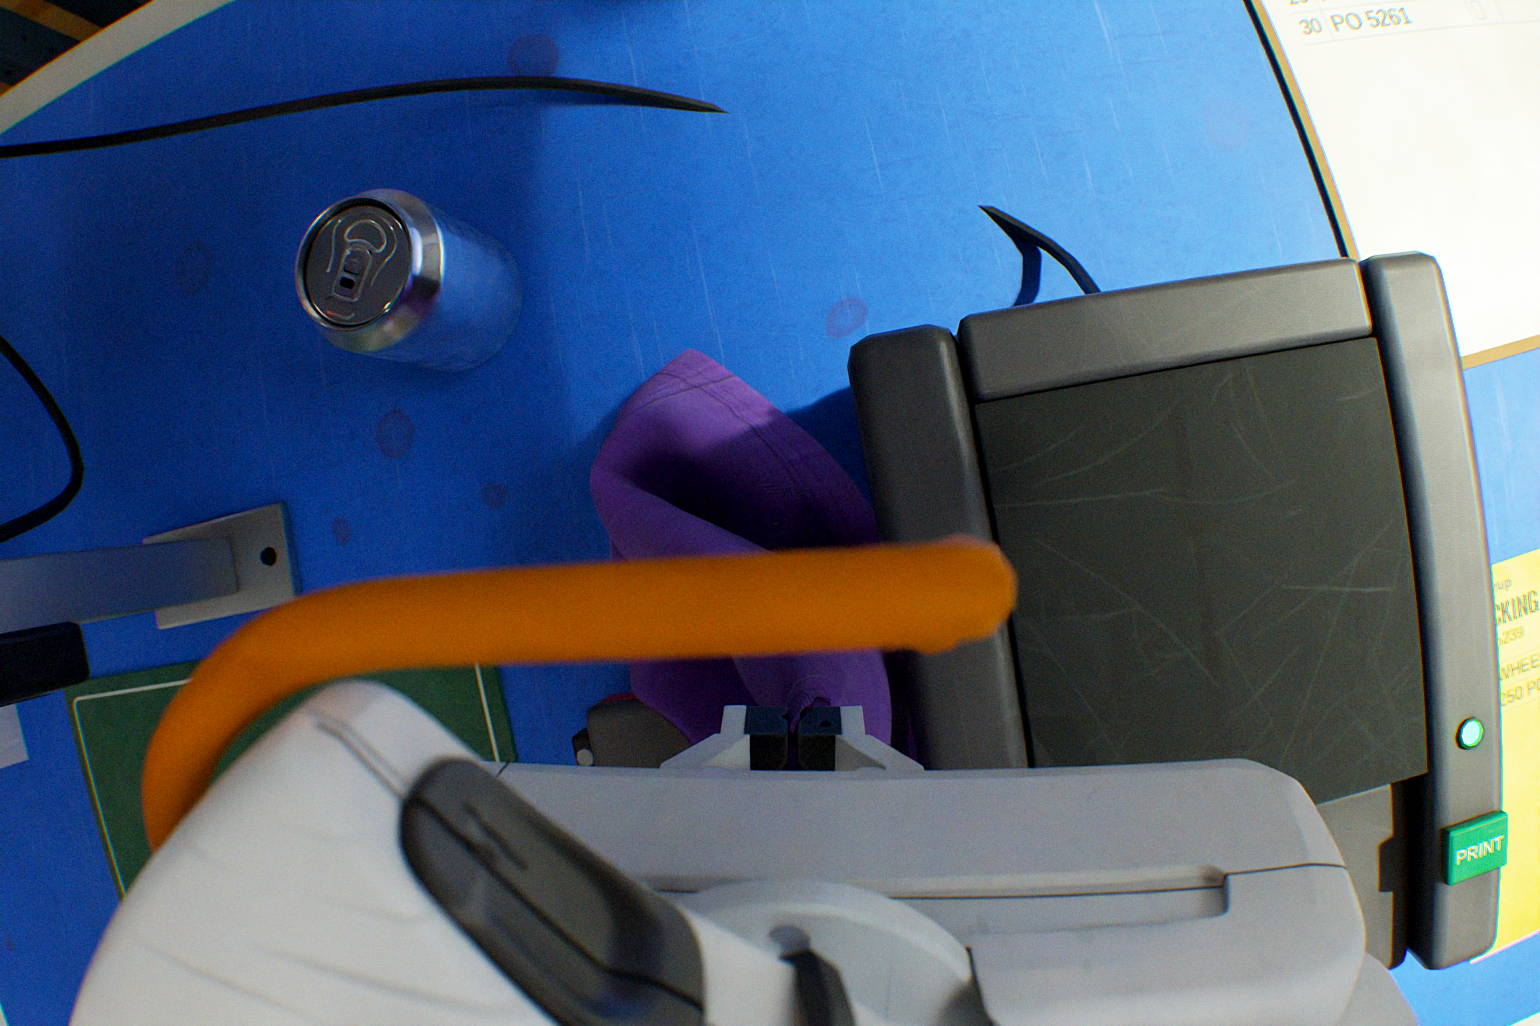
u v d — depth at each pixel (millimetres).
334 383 517
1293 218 457
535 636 82
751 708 252
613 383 499
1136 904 166
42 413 544
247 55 517
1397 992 149
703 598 80
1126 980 144
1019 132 471
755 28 483
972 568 79
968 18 471
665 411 440
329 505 520
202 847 81
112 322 534
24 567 358
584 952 87
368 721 88
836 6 478
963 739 323
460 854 84
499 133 500
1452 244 443
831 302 486
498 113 500
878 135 479
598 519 503
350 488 518
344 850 77
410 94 479
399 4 504
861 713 250
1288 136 455
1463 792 303
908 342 321
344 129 511
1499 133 435
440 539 513
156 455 533
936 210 478
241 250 521
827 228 484
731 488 428
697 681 460
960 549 80
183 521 532
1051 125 469
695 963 93
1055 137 469
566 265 499
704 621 80
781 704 267
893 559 79
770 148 485
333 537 520
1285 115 454
